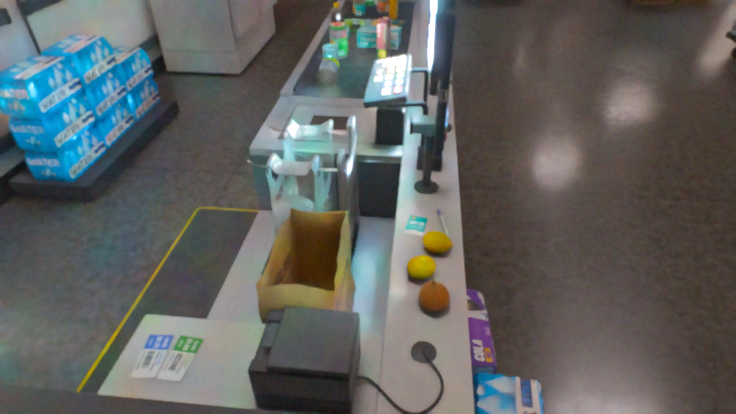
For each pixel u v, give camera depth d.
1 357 2.060
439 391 0.983
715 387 1.934
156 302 2.286
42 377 1.981
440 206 1.486
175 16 4.283
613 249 2.590
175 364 1.036
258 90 4.287
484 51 5.071
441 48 1.539
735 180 3.113
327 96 2.140
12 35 2.928
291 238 1.376
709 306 2.270
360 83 2.255
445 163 1.686
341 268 1.286
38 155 2.836
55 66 2.750
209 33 4.339
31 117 2.702
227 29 4.300
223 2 4.166
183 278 2.412
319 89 2.201
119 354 2.054
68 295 2.340
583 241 2.642
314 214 1.339
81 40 3.071
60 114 2.796
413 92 2.125
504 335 2.138
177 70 4.584
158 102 3.826
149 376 1.012
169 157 3.370
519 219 2.799
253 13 4.625
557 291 2.348
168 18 4.300
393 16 3.036
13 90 2.595
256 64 4.795
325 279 1.480
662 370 1.996
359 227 1.829
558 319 2.210
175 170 3.235
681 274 2.438
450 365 1.032
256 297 1.567
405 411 0.942
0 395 0.335
